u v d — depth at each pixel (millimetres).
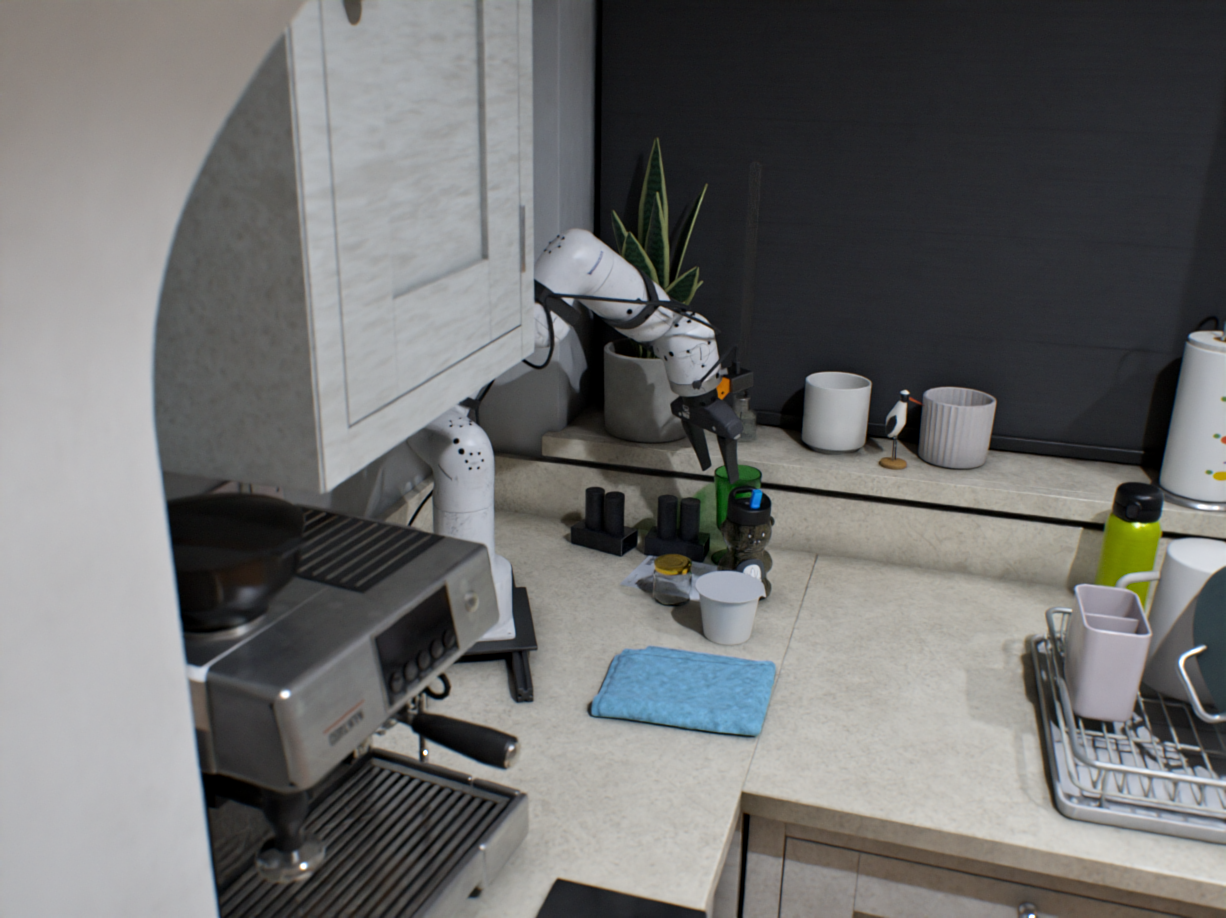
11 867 587
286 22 545
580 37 1796
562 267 1426
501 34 1067
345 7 801
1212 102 1623
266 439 851
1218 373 1593
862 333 1877
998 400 1850
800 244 1857
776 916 1328
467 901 1083
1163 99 1639
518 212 1160
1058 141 1697
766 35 1765
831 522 1816
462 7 999
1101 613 1399
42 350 552
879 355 1881
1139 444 1809
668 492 1881
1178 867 1147
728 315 1931
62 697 608
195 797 736
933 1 1682
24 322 531
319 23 772
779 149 1816
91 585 620
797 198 1833
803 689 1451
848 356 1896
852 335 1883
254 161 778
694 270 1736
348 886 1029
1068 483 1741
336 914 996
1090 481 1751
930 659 1529
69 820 625
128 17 444
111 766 653
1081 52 1649
